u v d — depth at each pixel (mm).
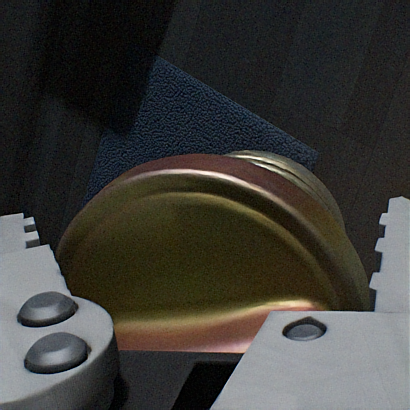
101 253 147
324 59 1435
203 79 1593
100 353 89
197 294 142
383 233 144
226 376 100
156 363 101
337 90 1426
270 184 138
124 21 1698
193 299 142
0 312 100
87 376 87
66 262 151
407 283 119
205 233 139
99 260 147
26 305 97
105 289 148
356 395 83
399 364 87
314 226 136
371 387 84
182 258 141
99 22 1740
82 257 148
